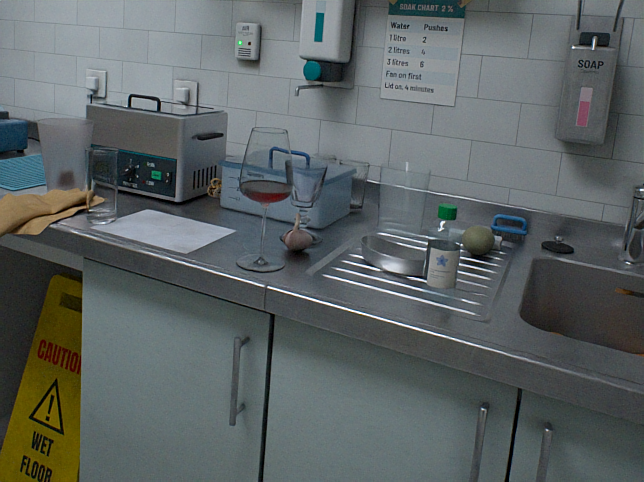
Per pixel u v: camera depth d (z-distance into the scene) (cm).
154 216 122.9
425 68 138.6
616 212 124.4
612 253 123.3
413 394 87.2
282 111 156.9
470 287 100.1
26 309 176.8
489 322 85.5
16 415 155.7
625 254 117.5
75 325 152.7
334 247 112.8
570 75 117.1
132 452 114.5
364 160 148.2
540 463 76.2
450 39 135.3
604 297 114.2
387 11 141.3
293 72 154.2
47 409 151.9
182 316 105.1
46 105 195.9
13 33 199.0
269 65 157.1
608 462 76.2
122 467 116.2
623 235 123.8
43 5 191.4
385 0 141.3
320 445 95.3
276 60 156.0
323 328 88.4
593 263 115.8
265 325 97.4
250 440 101.5
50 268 183.0
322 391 94.0
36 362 155.9
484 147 134.9
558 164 128.3
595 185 125.6
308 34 140.4
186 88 168.8
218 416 104.0
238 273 96.5
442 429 85.8
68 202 122.1
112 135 137.8
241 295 94.2
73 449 146.7
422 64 138.8
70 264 122.4
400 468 89.4
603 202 125.3
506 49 130.4
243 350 100.0
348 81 147.2
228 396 102.5
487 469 83.5
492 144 134.0
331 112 150.7
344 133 149.8
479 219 136.7
